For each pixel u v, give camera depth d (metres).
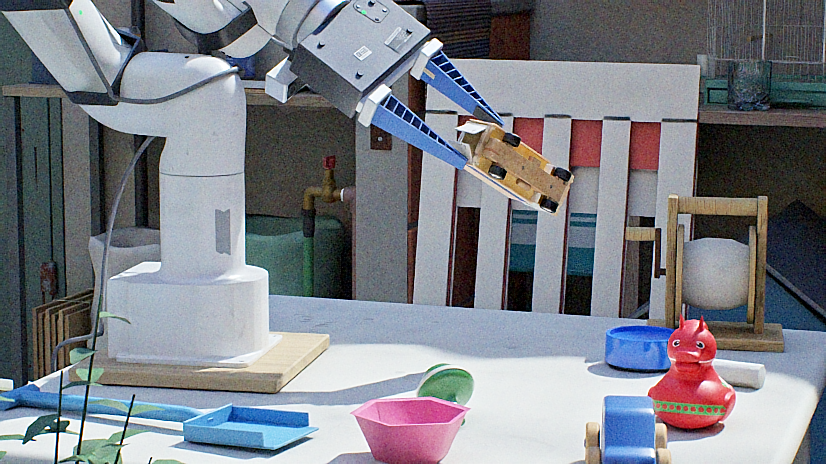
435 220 2.146
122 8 4.299
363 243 3.327
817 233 3.628
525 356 1.790
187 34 1.733
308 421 1.492
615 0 3.901
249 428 1.492
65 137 4.399
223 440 1.448
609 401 1.360
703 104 3.579
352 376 1.702
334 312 2.004
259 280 1.705
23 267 4.044
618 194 2.075
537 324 1.944
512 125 2.121
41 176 4.429
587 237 3.470
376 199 3.306
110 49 1.725
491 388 1.658
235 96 1.681
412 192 3.296
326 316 1.982
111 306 1.698
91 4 1.716
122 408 1.361
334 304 2.049
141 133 1.735
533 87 2.114
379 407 1.456
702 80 3.862
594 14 3.921
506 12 3.754
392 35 1.746
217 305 1.676
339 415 1.559
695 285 1.828
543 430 1.513
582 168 2.111
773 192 3.846
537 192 1.764
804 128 3.805
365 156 3.302
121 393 1.632
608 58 3.924
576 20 3.936
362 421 1.411
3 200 4.495
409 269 3.309
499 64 2.129
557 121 2.103
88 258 4.425
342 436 1.491
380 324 1.940
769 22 3.486
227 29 1.717
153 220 4.350
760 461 1.424
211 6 1.692
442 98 2.150
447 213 2.142
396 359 1.774
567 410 1.579
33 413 1.560
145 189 4.268
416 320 1.962
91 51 1.652
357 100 1.703
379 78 1.712
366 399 1.615
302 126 4.181
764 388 1.663
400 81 3.259
